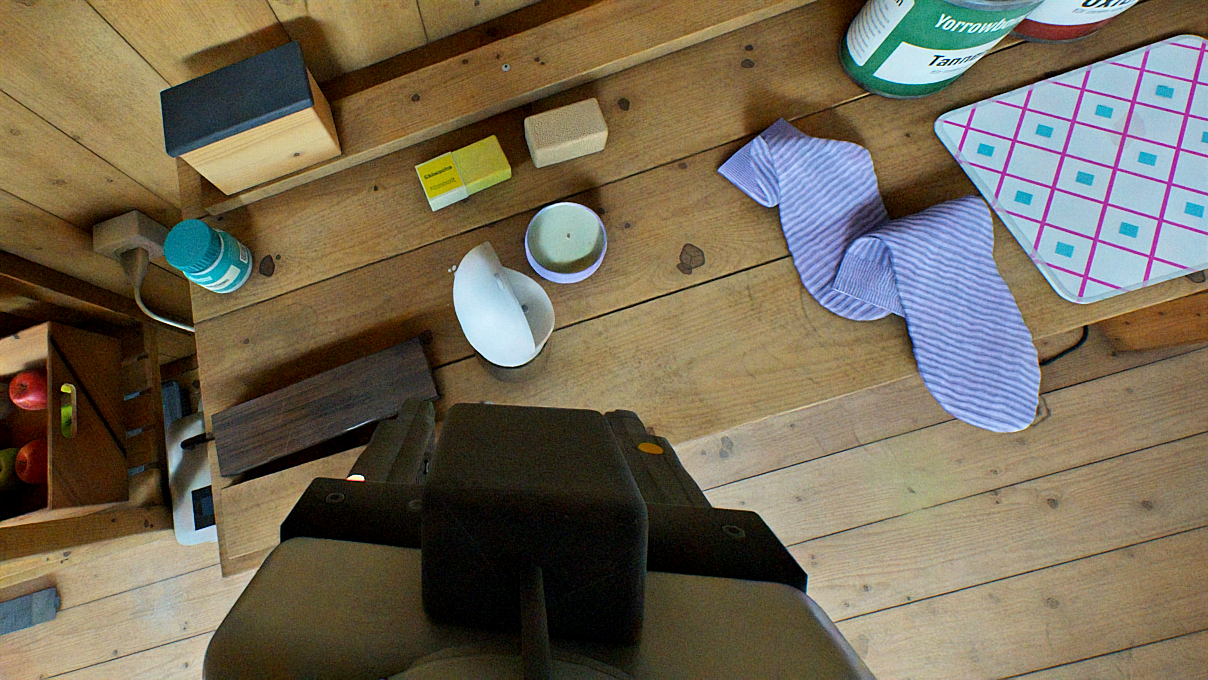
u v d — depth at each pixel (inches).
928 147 18.99
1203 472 40.90
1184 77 17.99
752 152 19.73
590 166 21.24
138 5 19.45
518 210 21.22
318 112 20.53
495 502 2.86
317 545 3.71
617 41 21.94
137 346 39.75
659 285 19.23
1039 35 19.16
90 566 55.06
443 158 21.60
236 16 20.94
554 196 21.12
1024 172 17.99
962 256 17.31
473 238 21.21
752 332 18.14
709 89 21.33
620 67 22.12
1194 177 16.99
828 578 43.18
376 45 24.21
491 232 21.14
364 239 22.12
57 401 32.91
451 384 19.51
